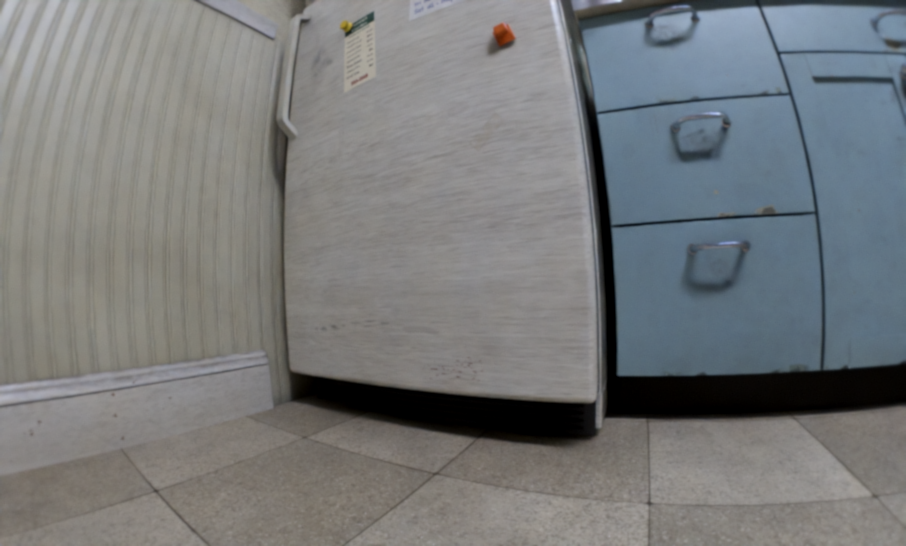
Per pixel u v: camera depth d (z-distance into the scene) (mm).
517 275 562
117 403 496
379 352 691
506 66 562
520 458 546
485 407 673
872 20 334
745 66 494
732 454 439
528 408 634
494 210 578
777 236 493
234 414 730
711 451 465
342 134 739
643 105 597
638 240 614
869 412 419
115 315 521
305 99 807
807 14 411
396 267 669
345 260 731
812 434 422
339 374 745
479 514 394
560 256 530
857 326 422
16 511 223
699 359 563
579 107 573
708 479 390
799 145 460
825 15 391
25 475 303
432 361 635
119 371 516
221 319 739
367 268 702
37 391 366
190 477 437
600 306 574
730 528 281
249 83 786
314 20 811
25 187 358
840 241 433
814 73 427
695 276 567
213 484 429
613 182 632
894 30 313
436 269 629
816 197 452
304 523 365
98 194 486
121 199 530
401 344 666
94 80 442
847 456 326
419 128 644
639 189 610
